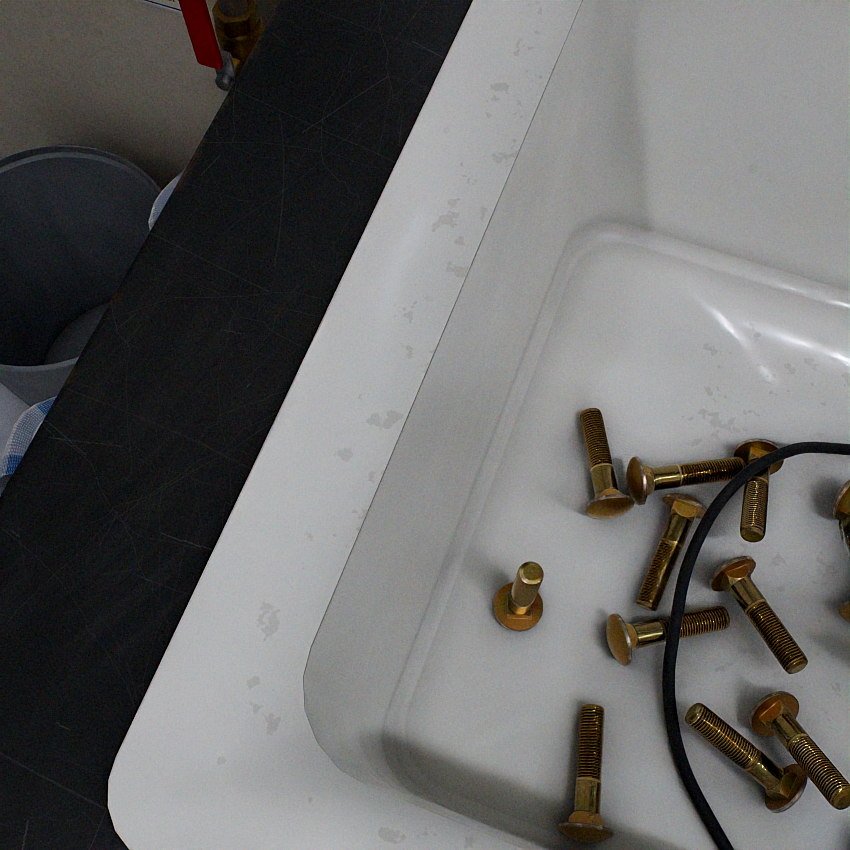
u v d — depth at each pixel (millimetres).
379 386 314
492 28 368
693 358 527
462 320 347
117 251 1223
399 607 402
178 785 270
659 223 542
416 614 448
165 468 308
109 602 293
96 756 276
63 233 1181
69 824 270
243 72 366
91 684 284
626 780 449
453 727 459
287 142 354
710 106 461
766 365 525
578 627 475
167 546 299
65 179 1108
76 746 277
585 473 504
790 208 498
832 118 442
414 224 336
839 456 505
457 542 488
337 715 335
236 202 344
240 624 286
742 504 471
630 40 440
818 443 494
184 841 265
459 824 265
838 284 532
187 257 336
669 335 533
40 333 1260
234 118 358
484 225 336
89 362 322
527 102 355
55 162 1084
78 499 305
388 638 400
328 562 293
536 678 466
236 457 309
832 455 505
